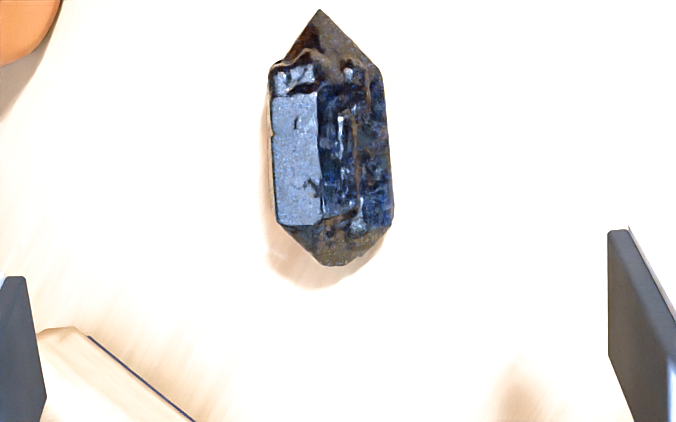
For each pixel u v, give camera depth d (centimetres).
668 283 11.5
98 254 18.9
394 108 17.6
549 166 17.2
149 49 18.4
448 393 17.8
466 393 17.7
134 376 18.1
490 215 17.4
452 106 17.4
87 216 18.9
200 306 18.6
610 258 12.7
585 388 17.3
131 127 18.6
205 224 18.4
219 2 18.1
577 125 17.0
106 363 18.0
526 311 17.4
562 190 17.2
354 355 18.1
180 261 18.6
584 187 17.1
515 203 17.3
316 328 18.2
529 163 17.2
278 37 17.9
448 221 17.6
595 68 16.9
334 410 18.2
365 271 17.9
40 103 18.9
